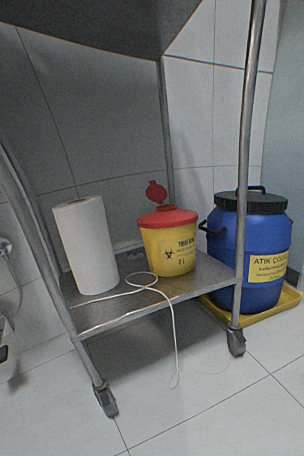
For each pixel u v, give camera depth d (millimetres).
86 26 347
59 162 512
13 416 624
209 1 482
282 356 745
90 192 605
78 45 427
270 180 803
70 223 417
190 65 517
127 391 679
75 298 556
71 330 441
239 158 376
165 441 572
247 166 385
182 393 668
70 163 526
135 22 341
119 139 543
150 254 557
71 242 451
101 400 559
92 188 600
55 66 427
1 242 553
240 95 606
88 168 555
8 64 405
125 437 582
